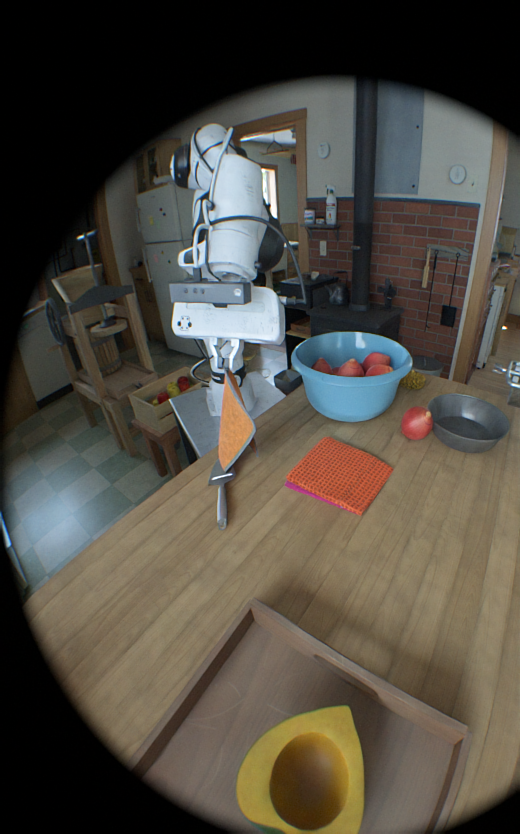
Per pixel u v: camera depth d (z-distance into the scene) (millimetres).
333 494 549
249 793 214
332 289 2519
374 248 2530
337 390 682
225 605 417
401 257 2455
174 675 345
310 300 2566
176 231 2715
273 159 4899
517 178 3948
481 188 1933
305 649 351
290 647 372
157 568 456
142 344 2117
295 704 324
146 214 2806
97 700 309
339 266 2774
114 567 452
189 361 3497
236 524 526
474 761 283
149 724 301
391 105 1884
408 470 638
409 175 2109
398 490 593
